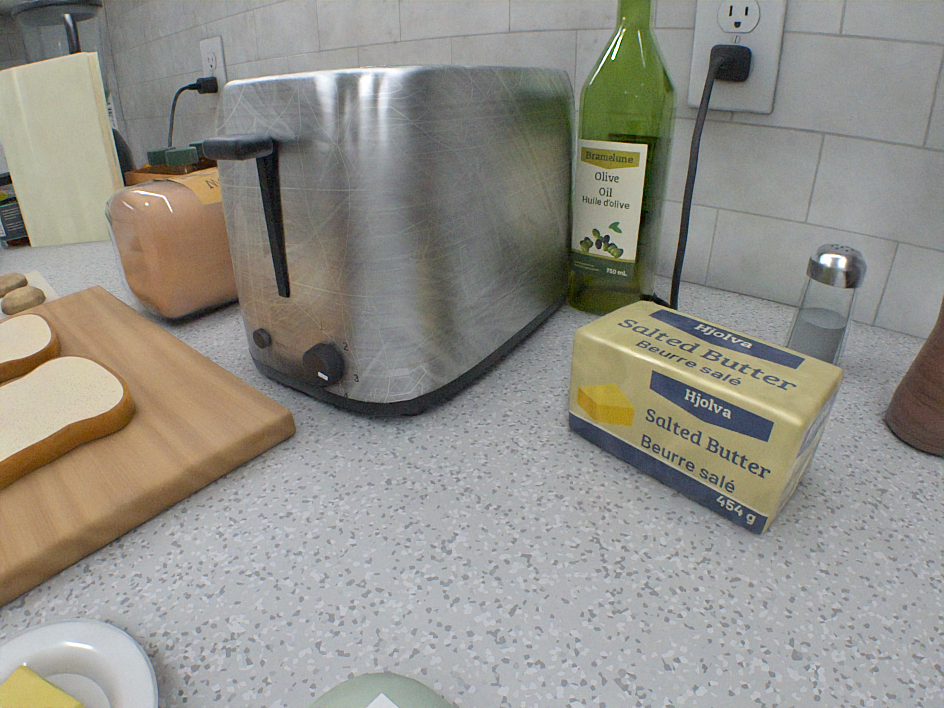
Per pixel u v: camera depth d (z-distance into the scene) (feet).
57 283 1.803
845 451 0.894
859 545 0.702
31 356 1.063
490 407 1.053
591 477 0.866
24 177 2.151
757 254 1.483
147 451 0.839
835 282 0.995
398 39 1.920
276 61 2.371
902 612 0.594
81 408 0.877
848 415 0.992
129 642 0.547
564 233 1.341
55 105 2.002
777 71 1.248
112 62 3.426
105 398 0.907
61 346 1.196
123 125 3.664
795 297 1.462
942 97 1.048
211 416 0.931
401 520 0.789
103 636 0.550
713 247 1.554
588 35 1.512
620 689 0.548
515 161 1.036
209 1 2.499
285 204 0.872
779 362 0.767
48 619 0.599
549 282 1.322
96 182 2.180
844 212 1.295
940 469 0.830
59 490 0.744
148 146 3.528
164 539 0.743
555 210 1.254
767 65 1.250
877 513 0.754
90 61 1.955
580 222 1.339
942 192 1.128
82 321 1.330
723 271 1.564
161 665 0.562
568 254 1.409
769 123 1.322
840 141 1.233
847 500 0.785
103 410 0.872
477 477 0.873
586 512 0.796
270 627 0.621
